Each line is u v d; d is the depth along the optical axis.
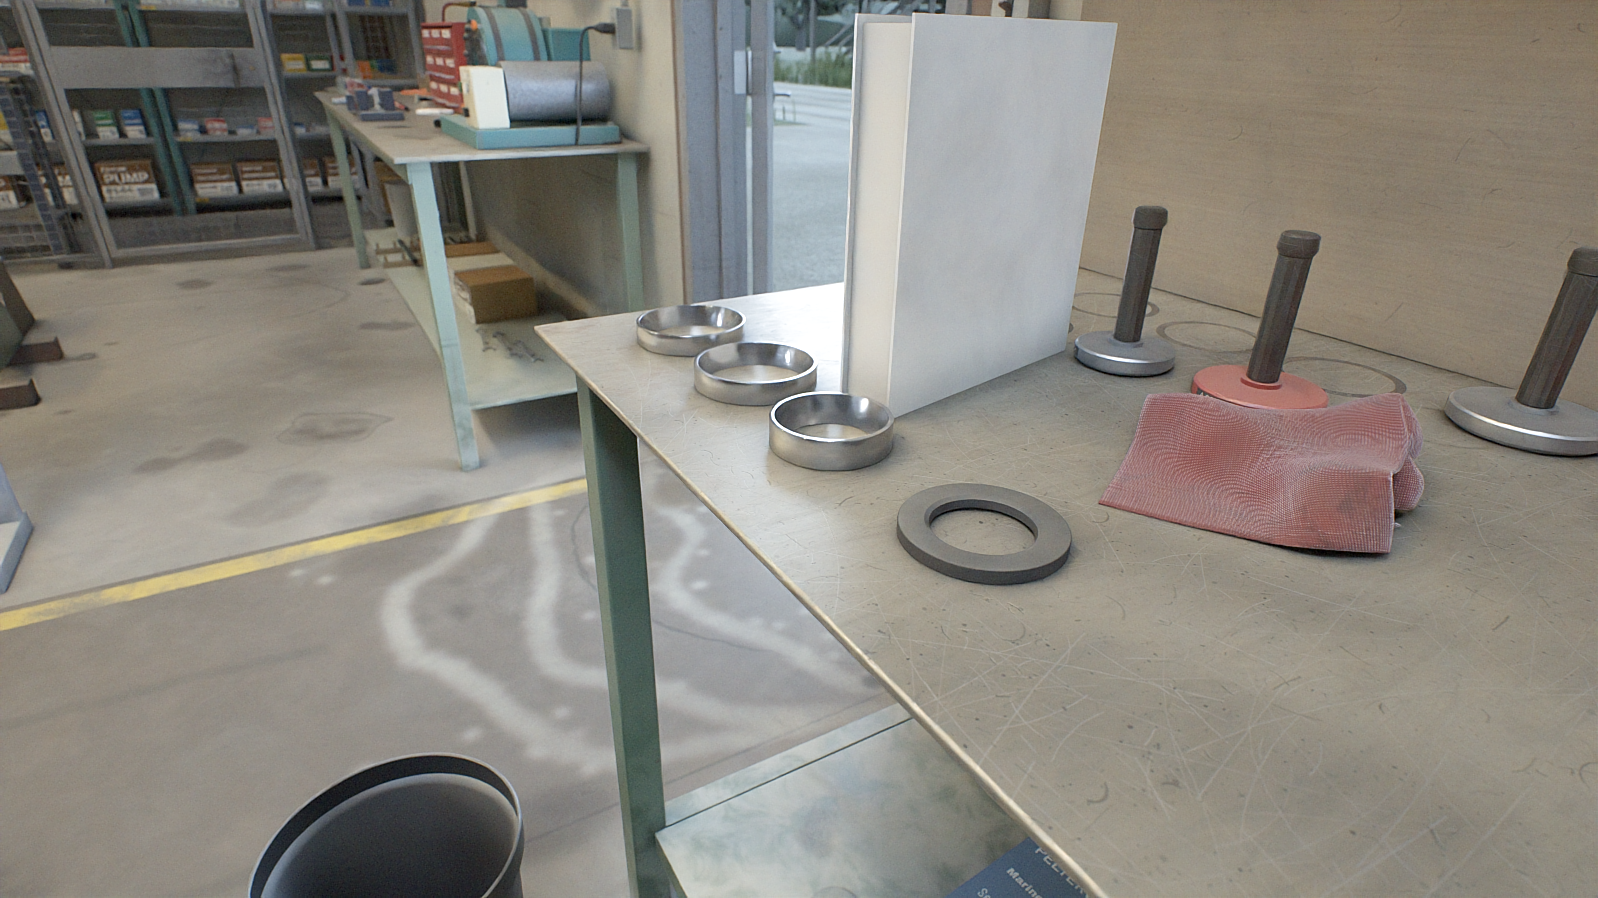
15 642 1.804
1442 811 0.344
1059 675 0.415
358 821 1.052
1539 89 0.715
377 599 1.959
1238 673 0.418
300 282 4.430
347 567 2.075
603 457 0.916
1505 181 0.747
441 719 1.619
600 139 2.418
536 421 2.877
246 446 2.671
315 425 2.821
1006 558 0.490
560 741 1.573
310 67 6.054
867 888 1.109
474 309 3.154
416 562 2.099
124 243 5.177
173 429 2.777
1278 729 0.384
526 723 1.613
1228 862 0.321
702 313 0.908
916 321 0.672
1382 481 0.509
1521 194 0.740
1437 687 0.411
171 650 1.788
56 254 4.568
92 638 1.819
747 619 1.912
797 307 0.979
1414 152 0.802
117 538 2.178
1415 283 0.824
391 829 1.085
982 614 0.458
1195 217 1.009
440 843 1.117
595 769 1.514
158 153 5.749
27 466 2.528
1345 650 0.435
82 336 3.602
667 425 0.675
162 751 1.537
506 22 2.379
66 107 4.278
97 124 5.579
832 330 0.903
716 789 1.259
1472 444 0.665
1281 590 0.482
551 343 0.854
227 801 1.439
